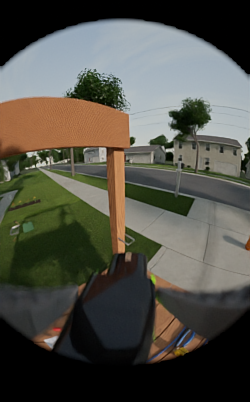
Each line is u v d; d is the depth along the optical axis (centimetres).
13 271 70.4
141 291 5.8
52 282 83.7
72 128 15.5
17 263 88.2
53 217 234.9
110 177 29.6
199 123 839.1
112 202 31.8
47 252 131.1
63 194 404.9
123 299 5.3
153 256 136.7
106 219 234.2
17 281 58.6
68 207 296.8
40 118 11.0
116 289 6.3
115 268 10.8
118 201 31.1
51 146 13.9
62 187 519.3
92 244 162.6
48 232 178.7
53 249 138.9
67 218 235.6
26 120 9.4
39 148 12.6
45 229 188.0
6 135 7.7
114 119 21.1
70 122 14.9
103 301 5.1
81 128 16.7
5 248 100.9
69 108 13.7
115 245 37.4
